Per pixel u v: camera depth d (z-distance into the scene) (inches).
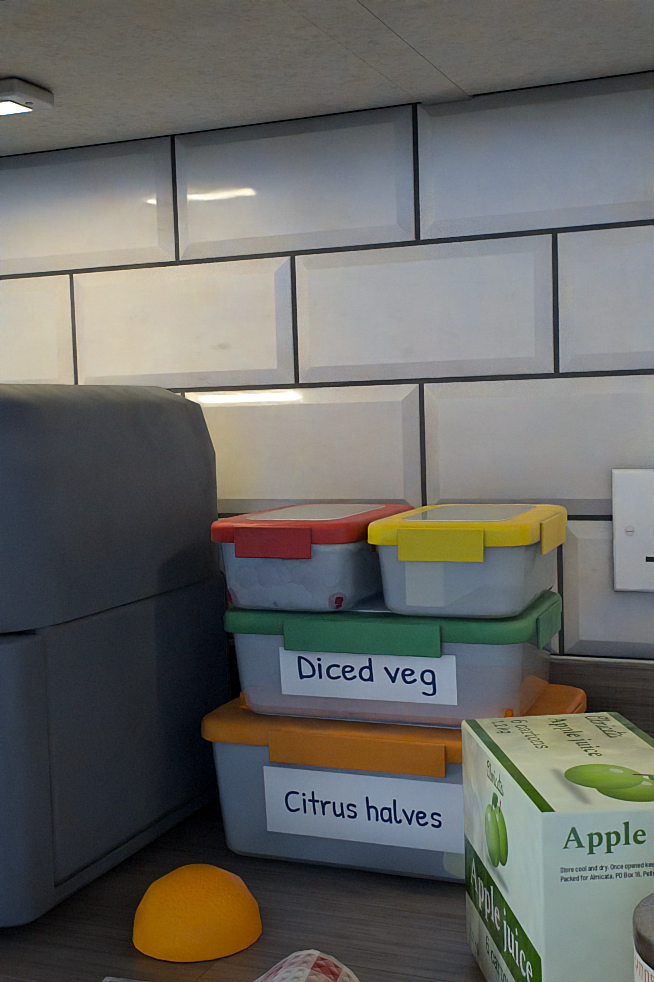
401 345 35.51
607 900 19.23
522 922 20.37
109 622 28.87
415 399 35.65
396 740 28.43
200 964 24.98
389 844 29.06
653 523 32.80
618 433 33.32
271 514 31.65
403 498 35.85
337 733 29.02
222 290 37.60
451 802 28.28
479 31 28.20
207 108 34.47
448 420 35.14
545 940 19.17
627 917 19.28
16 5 25.55
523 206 33.84
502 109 33.87
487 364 34.65
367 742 28.59
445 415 35.16
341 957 25.09
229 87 32.33
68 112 34.51
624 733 23.48
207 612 33.47
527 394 34.22
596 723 24.26
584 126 33.05
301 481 37.07
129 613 29.70
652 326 32.76
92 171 39.05
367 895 28.21
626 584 33.19
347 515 30.66
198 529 33.00
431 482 35.61
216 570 34.11
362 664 29.38
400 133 35.11
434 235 35.06
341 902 27.86
